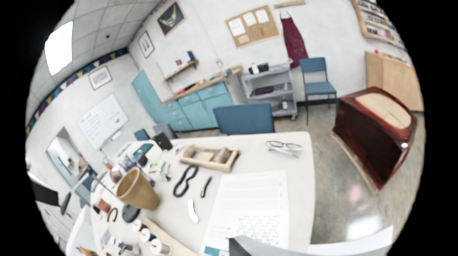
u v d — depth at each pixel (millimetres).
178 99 2170
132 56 2457
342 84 1248
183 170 534
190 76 2334
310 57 1286
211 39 1680
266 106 577
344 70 1100
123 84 2385
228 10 1246
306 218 202
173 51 2048
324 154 1003
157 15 1505
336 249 143
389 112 345
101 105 1900
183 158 557
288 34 1181
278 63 1573
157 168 638
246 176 380
